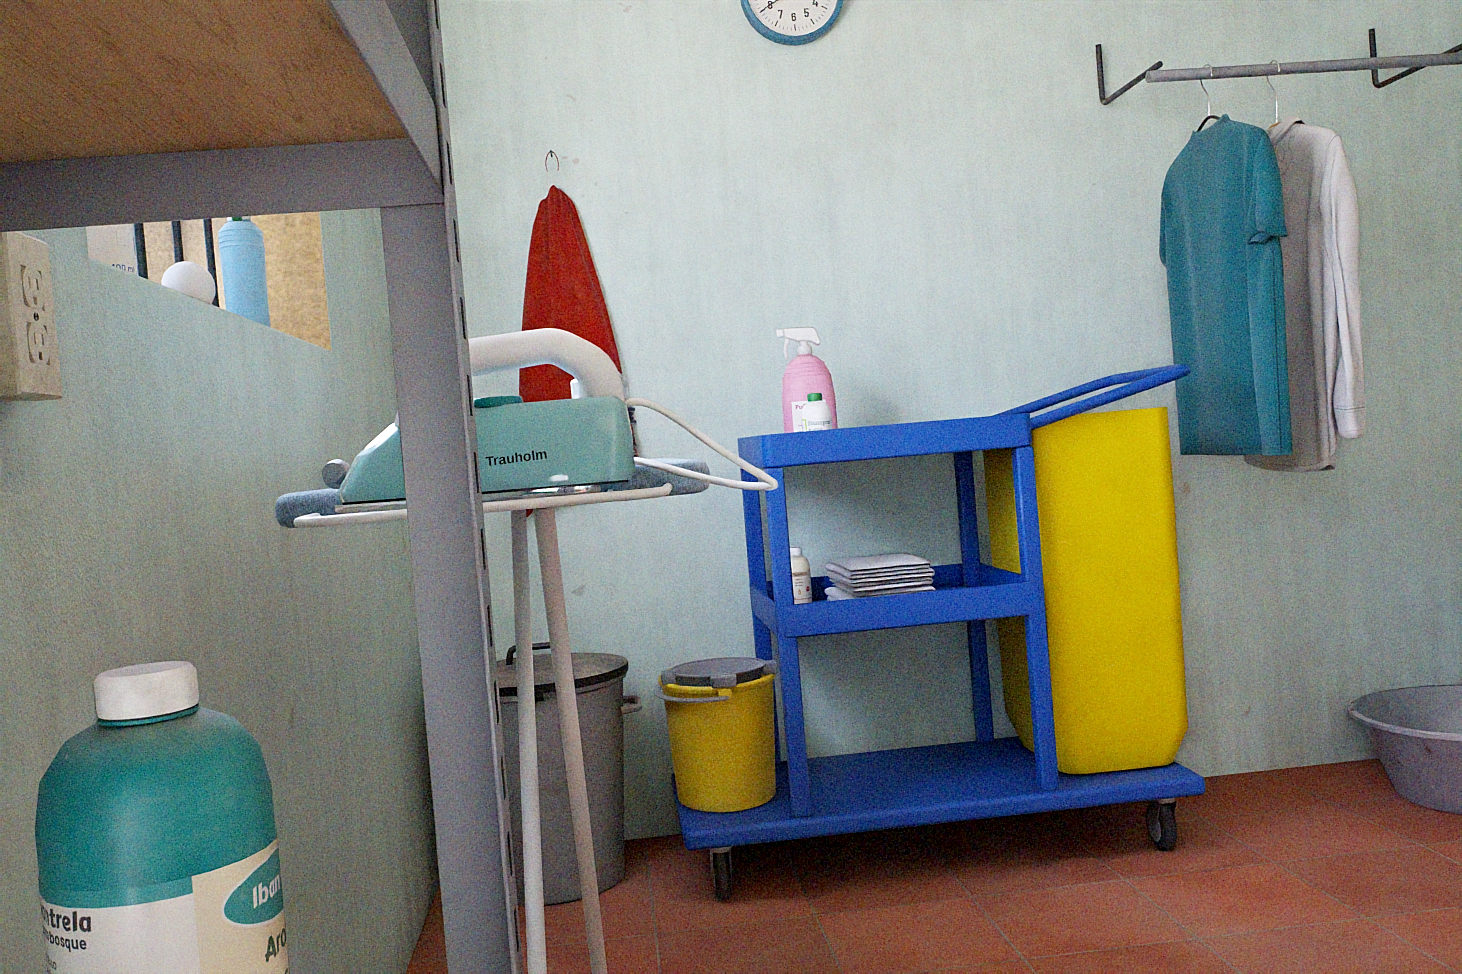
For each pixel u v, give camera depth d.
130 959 0.463
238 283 1.805
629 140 2.940
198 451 1.363
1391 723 2.975
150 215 0.631
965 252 3.014
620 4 2.933
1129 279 3.050
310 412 1.910
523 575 1.770
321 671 1.840
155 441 1.234
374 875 2.090
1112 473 2.565
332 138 0.629
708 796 2.563
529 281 2.882
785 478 2.986
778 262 2.976
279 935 0.506
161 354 1.272
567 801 2.557
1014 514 2.699
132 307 1.203
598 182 2.936
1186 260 2.896
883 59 2.989
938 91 3.001
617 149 2.938
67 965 0.468
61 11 0.437
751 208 2.968
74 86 0.517
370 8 0.431
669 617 2.968
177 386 1.313
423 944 2.418
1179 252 2.917
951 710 3.031
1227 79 3.063
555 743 2.540
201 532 1.350
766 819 2.488
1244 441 2.711
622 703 2.688
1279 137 2.720
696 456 2.967
